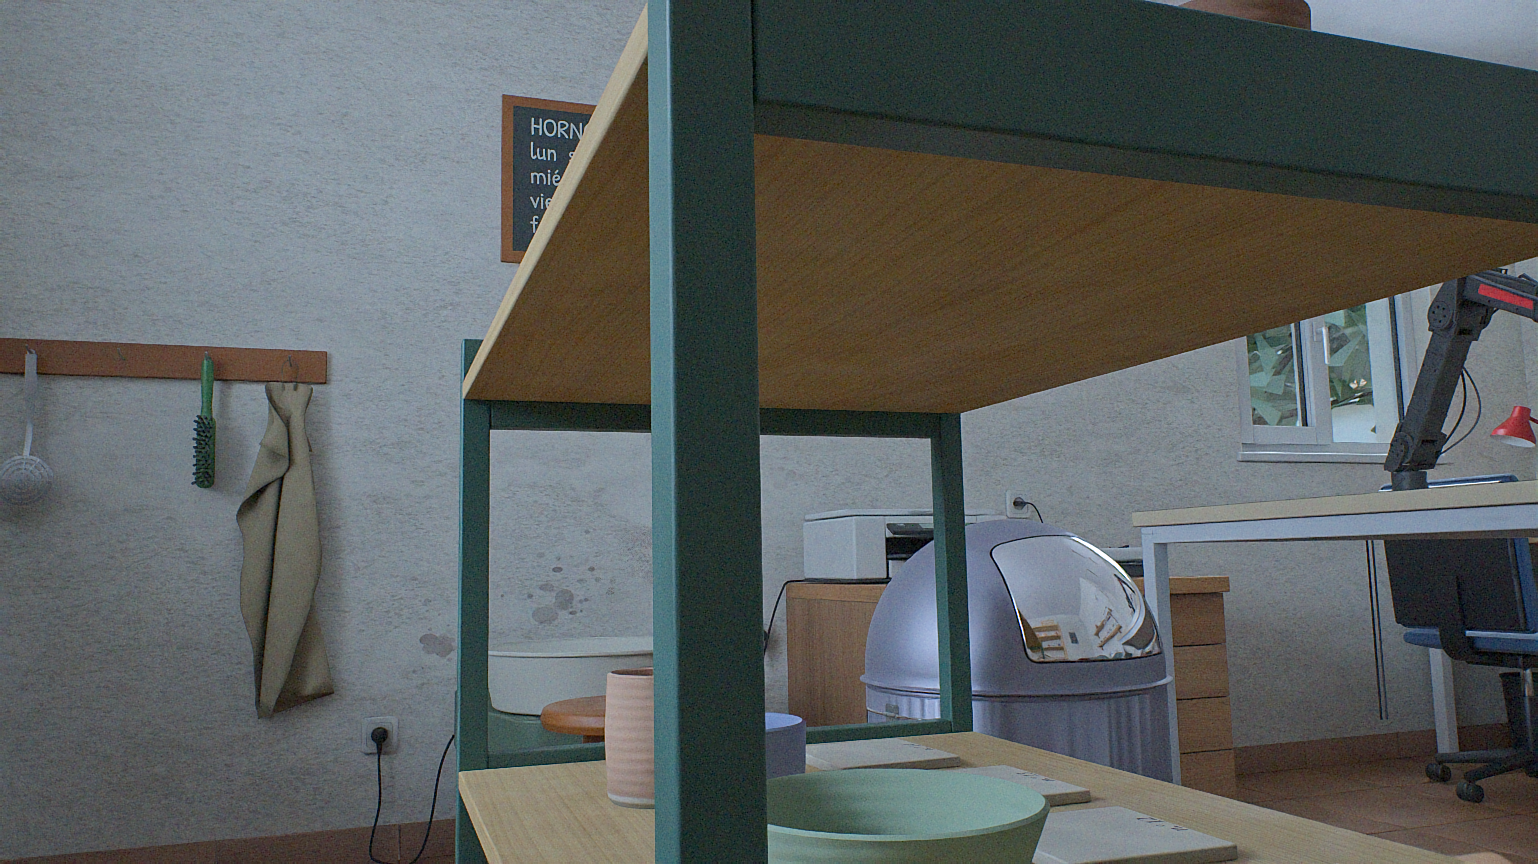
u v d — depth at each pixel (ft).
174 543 8.600
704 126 1.004
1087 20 1.163
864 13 1.075
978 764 3.095
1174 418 11.882
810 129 1.094
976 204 1.583
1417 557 10.655
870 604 8.438
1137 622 4.024
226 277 8.940
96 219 8.677
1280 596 12.080
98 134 8.750
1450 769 11.664
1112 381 11.672
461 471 3.258
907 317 2.304
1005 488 11.098
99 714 8.306
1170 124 1.184
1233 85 1.220
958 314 2.286
